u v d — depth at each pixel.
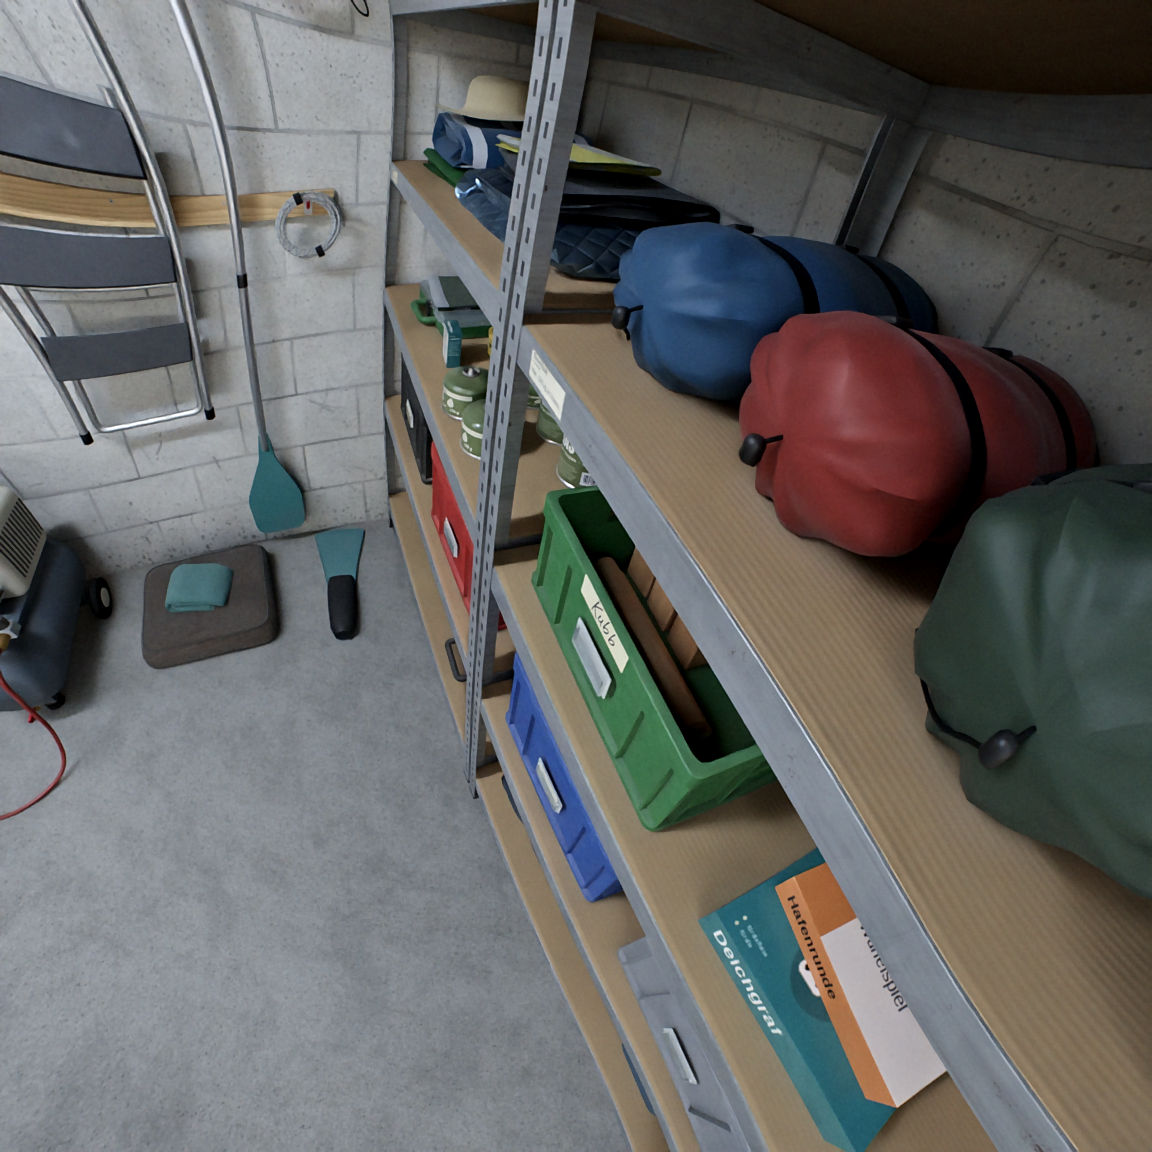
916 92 0.525
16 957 1.020
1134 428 0.459
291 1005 1.070
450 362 1.211
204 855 1.249
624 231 0.732
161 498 1.654
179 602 1.599
